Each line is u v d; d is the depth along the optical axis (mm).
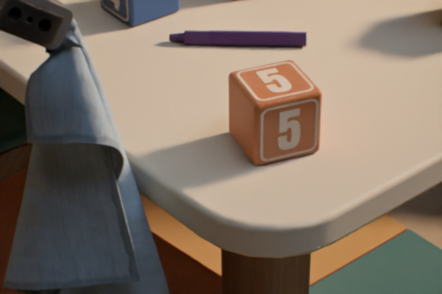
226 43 747
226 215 601
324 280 1327
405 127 668
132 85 709
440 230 1409
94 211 604
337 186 621
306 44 744
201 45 750
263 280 684
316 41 754
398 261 1353
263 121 620
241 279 699
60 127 571
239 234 599
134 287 651
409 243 1381
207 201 611
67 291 689
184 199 617
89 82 570
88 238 611
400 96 697
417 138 659
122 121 676
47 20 553
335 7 793
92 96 569
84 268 618
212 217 604
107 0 782
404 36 759
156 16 777
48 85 572
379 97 696
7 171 1064
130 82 712
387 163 639
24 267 631
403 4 796
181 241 1388
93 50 746
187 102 693
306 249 604
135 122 675
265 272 680
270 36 745
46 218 616
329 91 702
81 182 601
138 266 646
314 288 1316
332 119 676
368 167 636
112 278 617
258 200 611
